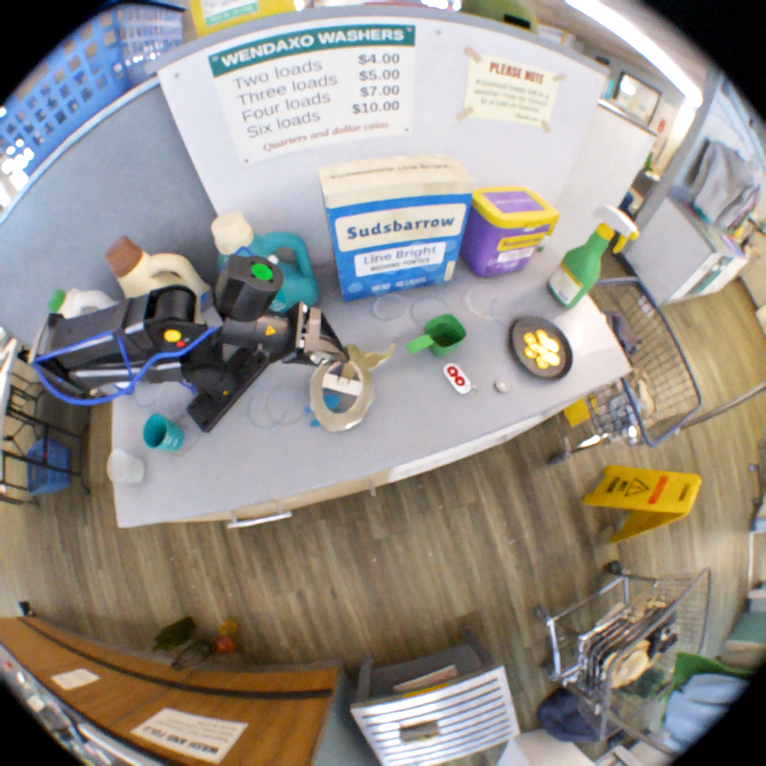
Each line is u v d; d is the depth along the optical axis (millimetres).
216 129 272
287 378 519
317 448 473
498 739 474
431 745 496
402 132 372
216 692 634
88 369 281
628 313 1654
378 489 1299
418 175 355
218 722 435
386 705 597
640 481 964
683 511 622
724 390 1391
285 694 674
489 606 1070
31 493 976
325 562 1179
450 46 212
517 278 598
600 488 1176
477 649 822
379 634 1044
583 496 1231
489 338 540
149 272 356
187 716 419
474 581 1124
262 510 823
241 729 422
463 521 1232
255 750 324
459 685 618
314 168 407
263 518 531
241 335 353
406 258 497
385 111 327
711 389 1403
